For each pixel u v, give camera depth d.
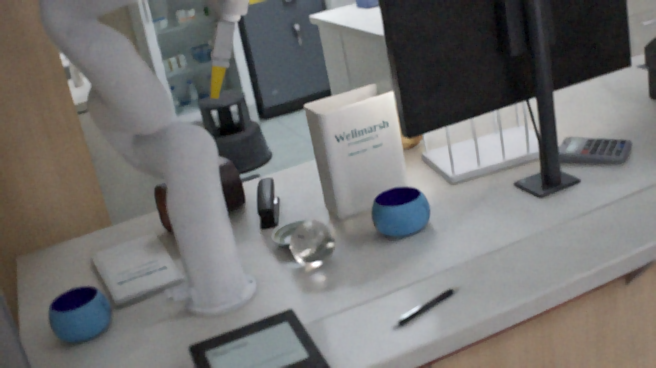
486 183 1.592
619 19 1.532
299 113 5.554
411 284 1.284
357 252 1.422
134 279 1.459
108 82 1.126
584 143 1.641
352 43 3.440
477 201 1.522
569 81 1.524
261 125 5.462
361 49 3.366
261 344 1.141
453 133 1.897
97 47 1.101
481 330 1.152
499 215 1.449
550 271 1.232
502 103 1.478
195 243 1.275
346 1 5.375
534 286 1.201
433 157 1.730
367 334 1.170
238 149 4.604
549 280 1.208
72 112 1.809
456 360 1.386
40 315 1.417
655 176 1.469
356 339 1.163
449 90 1.426
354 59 3.477
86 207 1.884
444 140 1.865
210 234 1.275
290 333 1.155
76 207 1.874
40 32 1.731
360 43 3.355
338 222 1.555
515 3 1.390
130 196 3.208
